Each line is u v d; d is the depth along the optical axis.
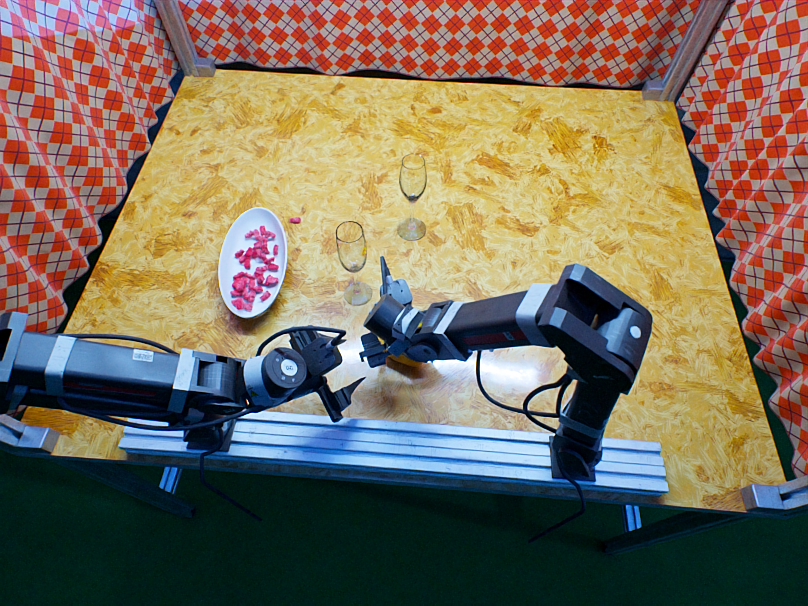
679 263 1.116
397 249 1.134
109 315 1.046
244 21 1.358
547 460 0.858
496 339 0.621
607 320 0.546
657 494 0.856
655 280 1.093
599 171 1.258
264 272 1.093
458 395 0.959
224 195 1.215
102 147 1.131
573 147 1.301
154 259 1.118
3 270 0.887
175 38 1.350
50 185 0.981
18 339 0.583
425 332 0.693
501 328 0.594
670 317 1.047
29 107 0.943
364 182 1.238
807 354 0.891
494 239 1.149
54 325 1.019
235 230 1.117
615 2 1.246
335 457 0.860
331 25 1.326
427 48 1.366
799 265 0.920
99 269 1.104
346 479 0.896
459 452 0.864
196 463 0.894
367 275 1.098
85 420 0.934
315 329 0.698
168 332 1.026
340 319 1.042
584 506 0.812
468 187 1.230
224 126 1.338
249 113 1.365
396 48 1.392
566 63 1.367
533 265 1.113
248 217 1.137
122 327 1.032
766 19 1.077
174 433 0.880
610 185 1.234
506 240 1.148
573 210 1.194
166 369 0.669
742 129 1.130
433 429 0.885
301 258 1.121
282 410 0.943
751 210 1.041
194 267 1.108
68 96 1.019
